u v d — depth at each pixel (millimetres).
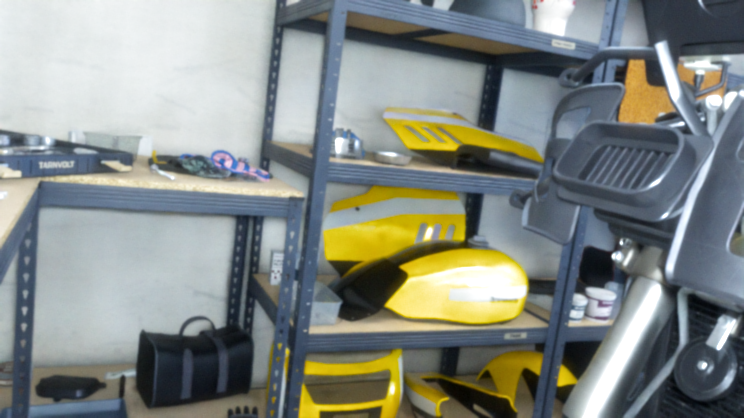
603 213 586
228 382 1884
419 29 2016
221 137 2085
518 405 2433
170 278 2106
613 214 570
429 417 2075
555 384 2079
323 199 1620
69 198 1372
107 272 2021
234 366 1887
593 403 707
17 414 1391
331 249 2221
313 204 1612
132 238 2032
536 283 2585
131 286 2060
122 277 2043
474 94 2445
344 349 1732
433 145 2062
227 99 2070
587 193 549
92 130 1924
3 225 862
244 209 1533
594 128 578
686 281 478
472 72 2423
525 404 2450
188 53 1994
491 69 2435
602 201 537
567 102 665
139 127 1977
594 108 616
